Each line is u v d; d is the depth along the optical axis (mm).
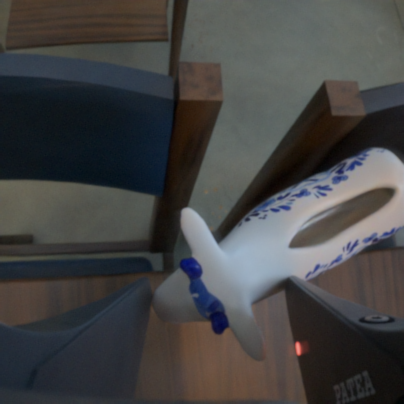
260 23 1260
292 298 134
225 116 1155
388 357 60
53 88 209
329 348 93
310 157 291
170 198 365
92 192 1022
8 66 200
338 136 261
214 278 126
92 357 80
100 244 611
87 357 77
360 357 73
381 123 260
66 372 66
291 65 1249
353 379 76
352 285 328
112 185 343
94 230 1003
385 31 1390
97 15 882
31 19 842
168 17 1188
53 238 974
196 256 128
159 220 432
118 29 885
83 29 866
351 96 237
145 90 215
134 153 275
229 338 295
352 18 1364
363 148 305
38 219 975
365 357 70
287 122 1198
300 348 123
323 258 150
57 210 991
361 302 326
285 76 1234
